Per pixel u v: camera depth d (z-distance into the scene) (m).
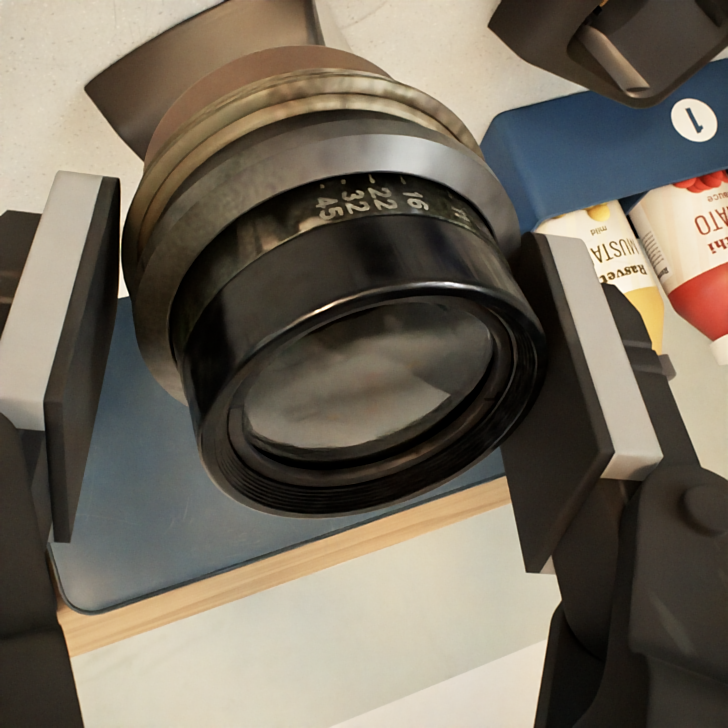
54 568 0.856
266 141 0.090
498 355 0.099
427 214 0.090
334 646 0.928
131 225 0.103
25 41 0.324
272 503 0.103
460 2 0.396
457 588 0.972
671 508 0.080
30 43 0.326
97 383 0.103
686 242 0.528
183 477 0.898
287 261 0.086
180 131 0.101
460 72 0.454
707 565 0.077
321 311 0.081
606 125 0.516
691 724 0.060
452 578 0.974
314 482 0.107
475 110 0.499
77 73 0.351
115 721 0.867
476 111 0.501
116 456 0.889
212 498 0.899
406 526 0.971
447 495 0.958
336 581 0.950
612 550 0.084
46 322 0.083
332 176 0.091
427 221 0.090
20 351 0.080
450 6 0.396
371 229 0.087
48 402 0.077
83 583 0.855
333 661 0.923
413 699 0.926
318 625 0.932
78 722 0.053
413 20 0.397
